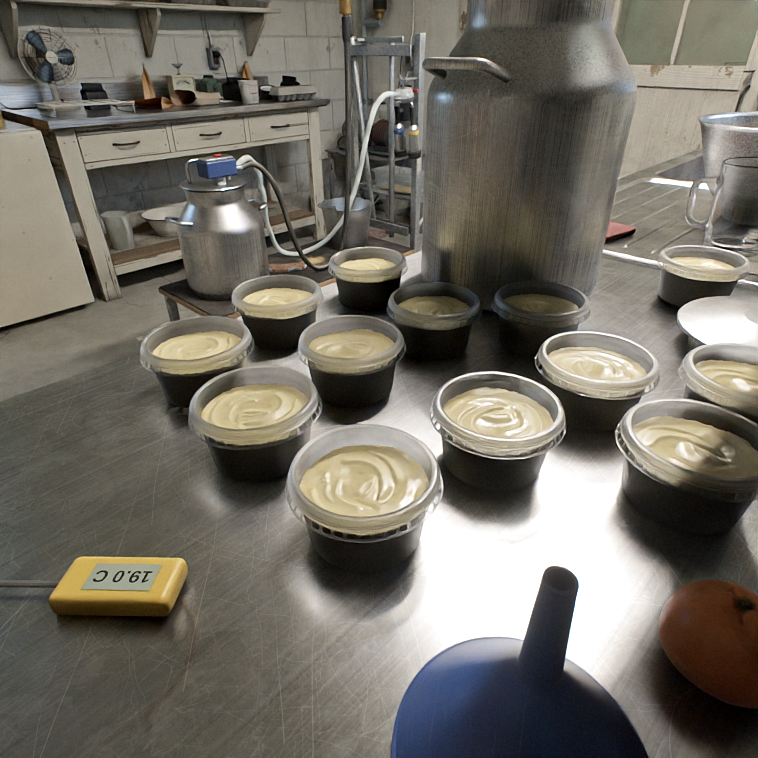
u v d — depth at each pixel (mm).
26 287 2616
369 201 2388
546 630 193
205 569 346
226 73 3422
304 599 327
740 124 1050
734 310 583
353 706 275
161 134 2854
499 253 624
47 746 262
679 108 2680
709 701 277
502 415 418
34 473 425
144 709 275
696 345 577
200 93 2997
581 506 391
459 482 412
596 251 657
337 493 347
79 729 268
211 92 3265
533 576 340
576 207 600
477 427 407
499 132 562
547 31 541
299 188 4253
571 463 430
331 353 506
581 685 227
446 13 3493
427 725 242
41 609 324
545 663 201
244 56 3584
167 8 2957
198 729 267
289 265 2177
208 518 383
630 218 1041
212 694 281
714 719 270
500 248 621
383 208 4503
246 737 264
